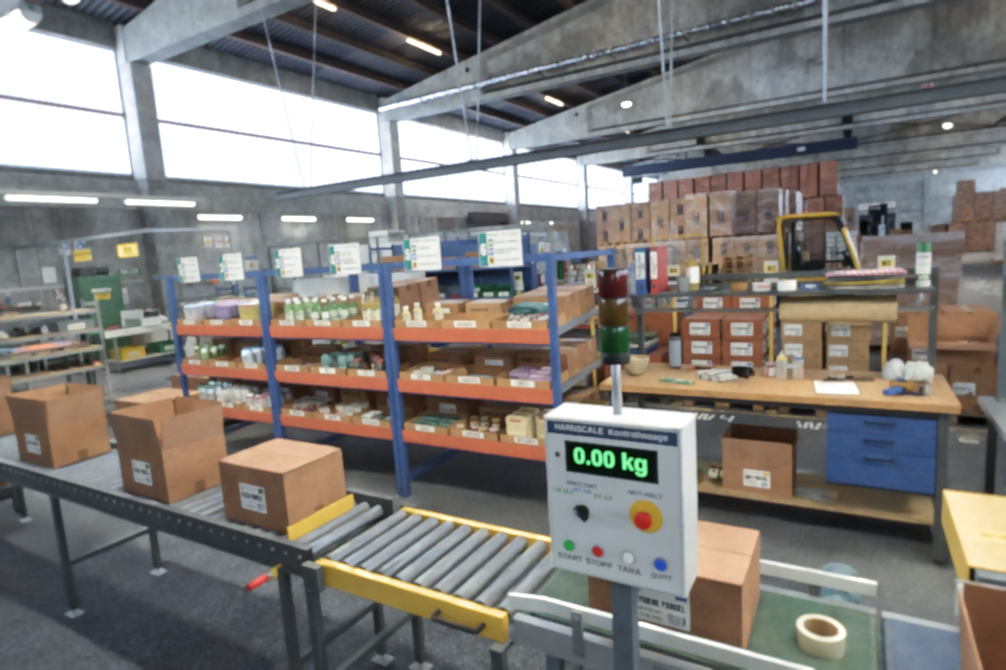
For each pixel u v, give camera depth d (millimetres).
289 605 2210
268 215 17017
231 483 2425
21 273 12000
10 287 11847
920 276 3370
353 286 5849
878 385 3432
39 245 11305
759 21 14693
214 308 5484
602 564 1367
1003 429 2926
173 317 5655
